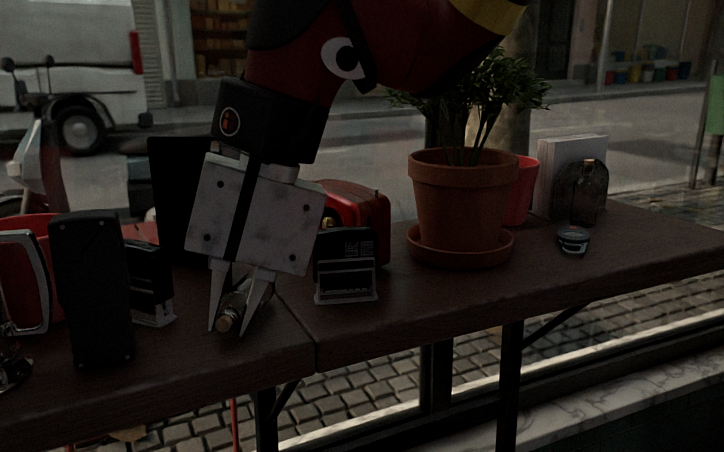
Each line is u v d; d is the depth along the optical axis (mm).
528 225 950
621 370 1506
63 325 632
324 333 606
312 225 557
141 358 565
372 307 663
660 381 1498
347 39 494
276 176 531
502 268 774
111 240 523
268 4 487
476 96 750
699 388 1518
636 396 1436
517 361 1139
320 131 535
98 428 514
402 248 850
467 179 728
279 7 481
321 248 653
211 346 584
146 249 606
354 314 647
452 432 1296
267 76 499
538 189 990
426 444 1265
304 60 492
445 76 531
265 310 659
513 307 702
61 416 498
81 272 522
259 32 494
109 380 530
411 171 779
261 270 572
